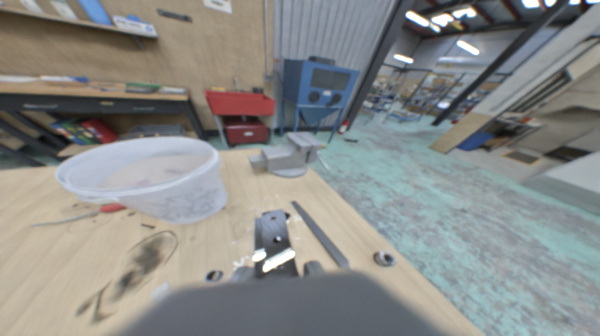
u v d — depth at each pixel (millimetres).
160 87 1421
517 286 1036
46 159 1503
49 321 191
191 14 1339
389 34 2191
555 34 7644
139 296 221
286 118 2814
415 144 3501
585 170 1918
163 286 232
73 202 335
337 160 2300
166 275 246
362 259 310
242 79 1900
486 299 943
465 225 1471
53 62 1253
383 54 2410
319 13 1785
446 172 2434
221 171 499
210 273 238
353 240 344
